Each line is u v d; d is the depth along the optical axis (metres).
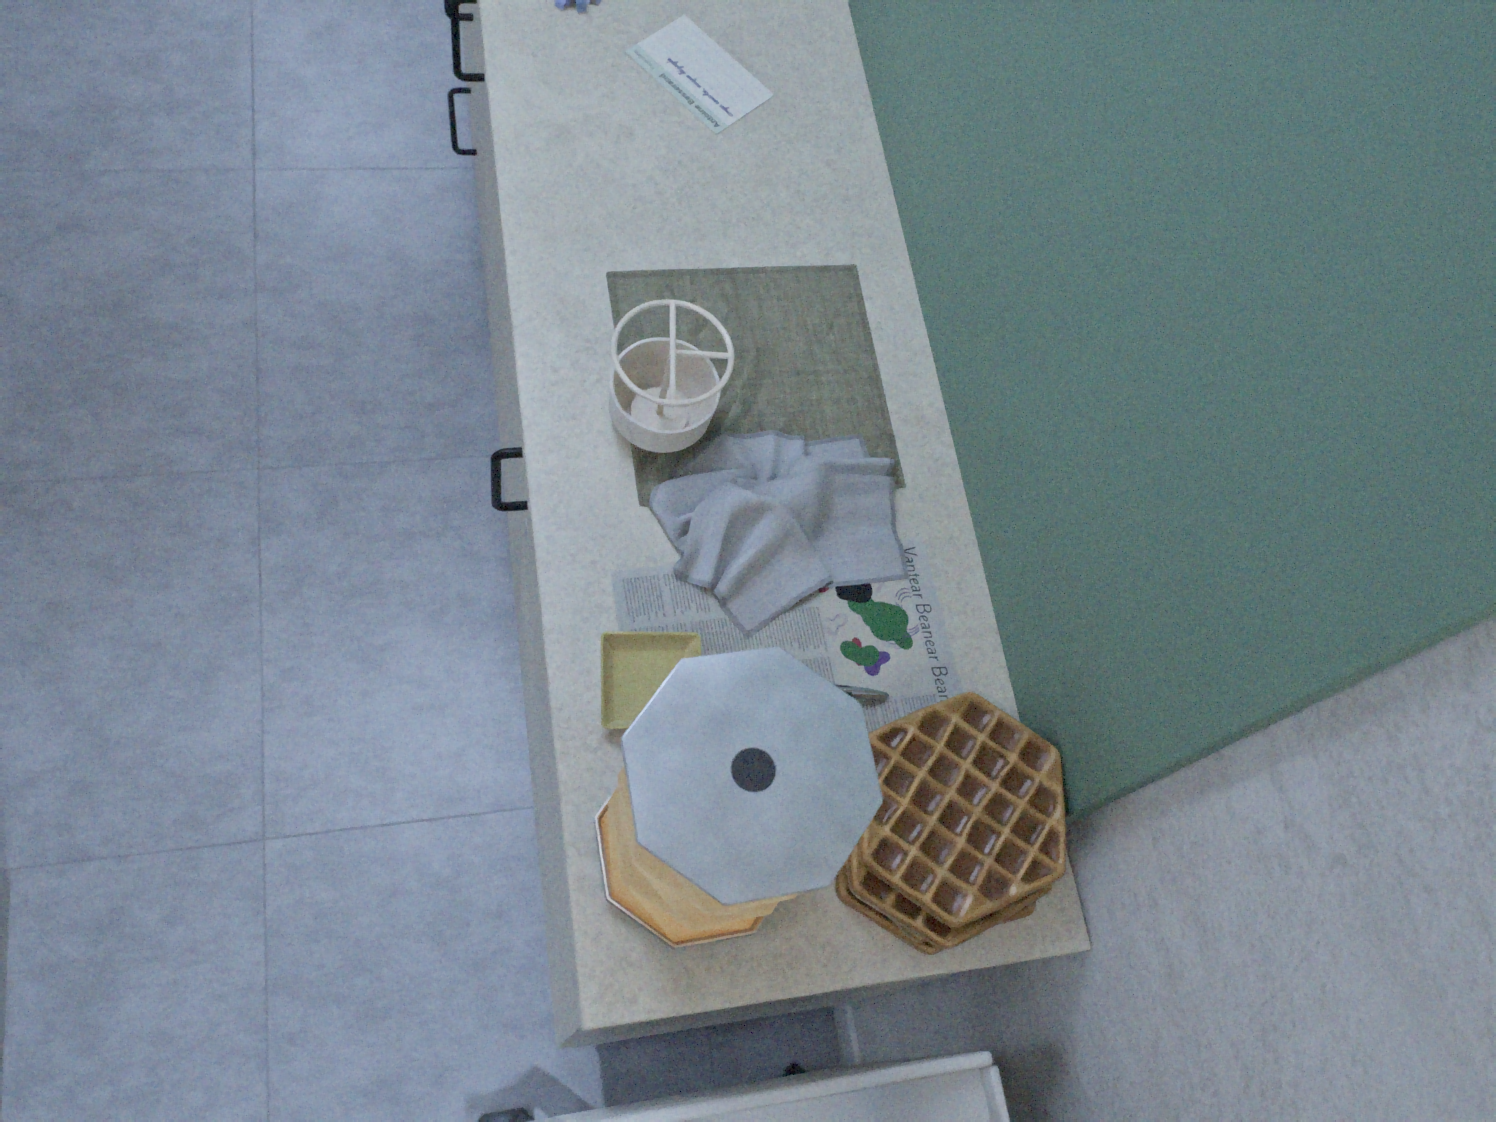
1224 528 0.822
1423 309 0.641
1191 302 0.839
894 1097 1.060
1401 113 0.646
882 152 1.390
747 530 1.162
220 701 1.912
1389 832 0.723
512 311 1.228
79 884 1.780
